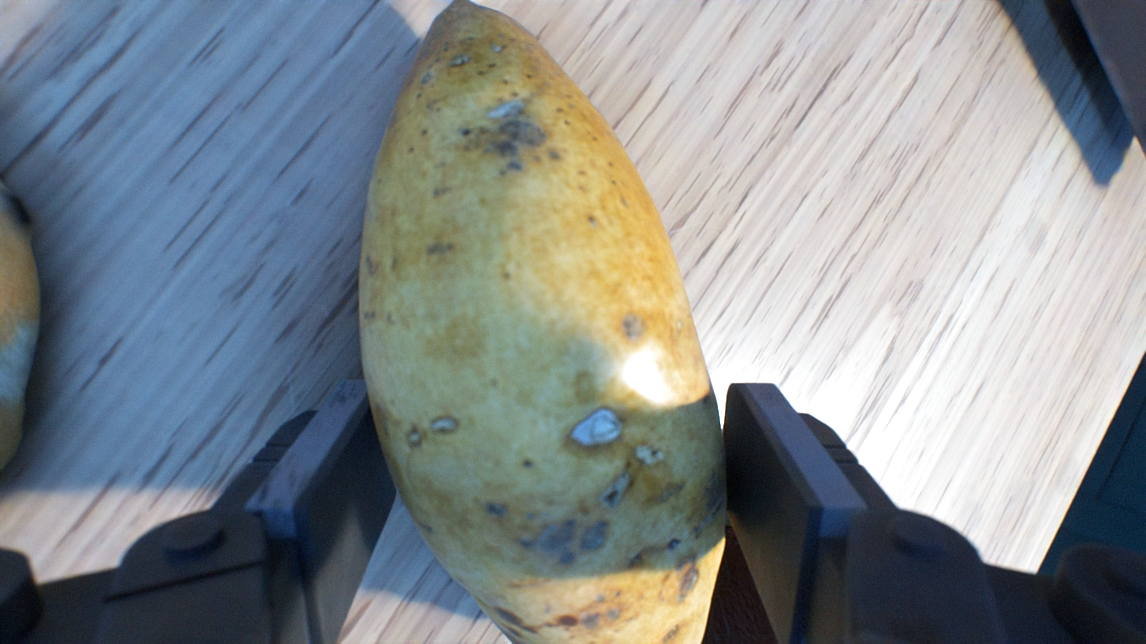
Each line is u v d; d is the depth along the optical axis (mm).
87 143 92
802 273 157
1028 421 208
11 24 87
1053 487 220
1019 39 185
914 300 177
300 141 104
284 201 104
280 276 105
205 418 103
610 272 77
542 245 75
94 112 92
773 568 85
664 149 135
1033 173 195
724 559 142
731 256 147
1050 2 189
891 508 71
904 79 165
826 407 166
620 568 87
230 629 53
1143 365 1341
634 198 84
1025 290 200
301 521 71
